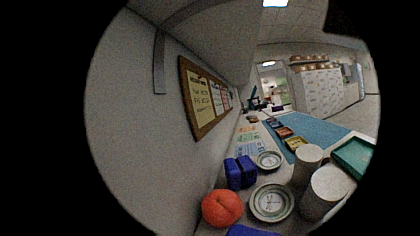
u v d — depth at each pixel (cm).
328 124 26.3
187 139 16.1
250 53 34.2
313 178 6.1
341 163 7.6
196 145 18.5
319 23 79.0
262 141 38.2
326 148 16.0
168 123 12.3
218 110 36.9
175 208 5.8
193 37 17.0
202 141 21.5
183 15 9.1
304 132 31.3
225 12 11.5
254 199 11.3
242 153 32.9
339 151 10.8
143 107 8.1
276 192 11.6
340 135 15.8
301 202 6.0
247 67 53.1
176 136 13.4
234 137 51.7
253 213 7.7
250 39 23.5
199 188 13.2
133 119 6.3
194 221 6.4
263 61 215.9
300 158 11.0
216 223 5.3
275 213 6.8
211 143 26.0
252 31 19.3
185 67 18.4
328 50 156.7
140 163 5.4
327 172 5.3
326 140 18.9
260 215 7.2
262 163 23.1
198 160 17.2
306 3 45.0
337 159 9.3
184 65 18.0
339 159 8.7
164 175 7.9
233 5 9.8
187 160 13.9
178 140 13.6
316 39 146.9
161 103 11.6
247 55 35.8
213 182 19.1
